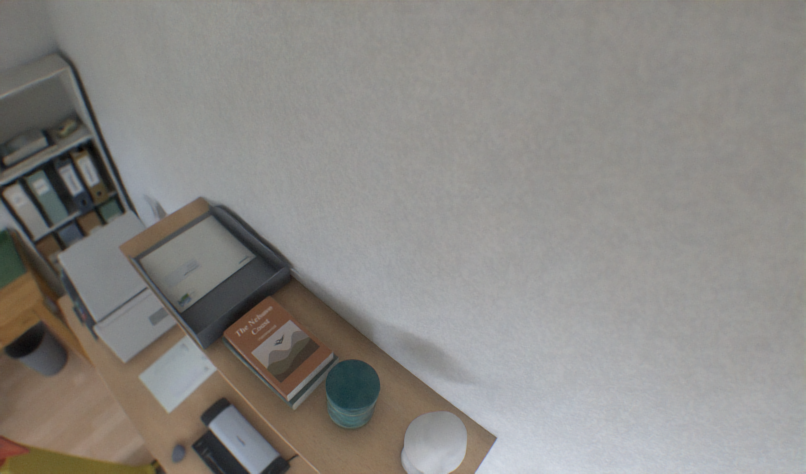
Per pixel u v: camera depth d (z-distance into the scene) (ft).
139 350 4.509
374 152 1.662
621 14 0.797
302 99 1.770
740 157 0.779
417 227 1.754
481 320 1.822
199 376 4.482
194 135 2.851
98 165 6.296
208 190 3.287
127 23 2.617
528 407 1.965
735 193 0.829
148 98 3.133
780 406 0.986
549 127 1.100
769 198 0.772
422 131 1.429
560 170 1.154
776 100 0.660
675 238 1.008
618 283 1.223
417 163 1.538
